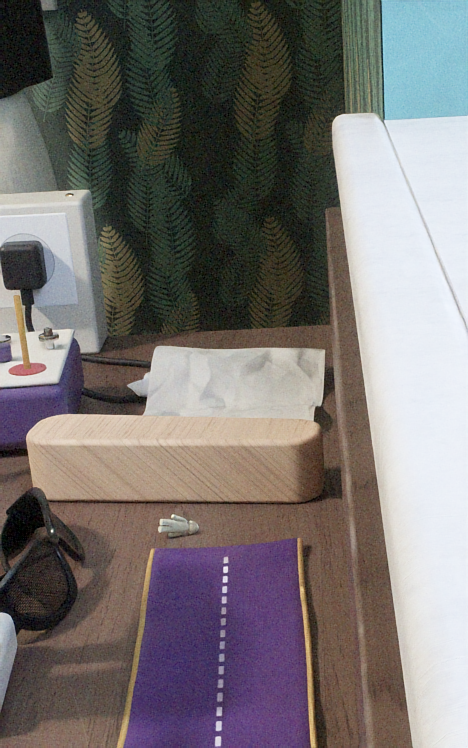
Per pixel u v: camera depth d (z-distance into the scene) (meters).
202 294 2.125
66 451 0.858
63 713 0.637
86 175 2.046
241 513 0.844
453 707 0.217
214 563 0.771
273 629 0.694
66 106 2.003
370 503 0.577
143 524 0.836
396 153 0.754
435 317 0.428
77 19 1.952
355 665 0.583
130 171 2.044
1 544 0.778
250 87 1.993
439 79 0.854
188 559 0.777
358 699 0.537
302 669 0.655
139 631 0.699
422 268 0.488
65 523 0.844
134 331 2.150
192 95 1.998
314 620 0.709
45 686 0.661
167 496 0.861
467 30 0.842
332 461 0.917
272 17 1.952
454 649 0.233
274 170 2.044
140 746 0.600
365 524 0.557
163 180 2.050
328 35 1.963
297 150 2.032
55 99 1.999
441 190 0.632
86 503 0.872
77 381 1.020
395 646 0.462
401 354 0.393
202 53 1.973
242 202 2.064
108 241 2.089
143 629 0.702
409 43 0.845
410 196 0.625
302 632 0.689
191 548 0.791
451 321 0.424
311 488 0.851
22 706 0.645
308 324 2.146
